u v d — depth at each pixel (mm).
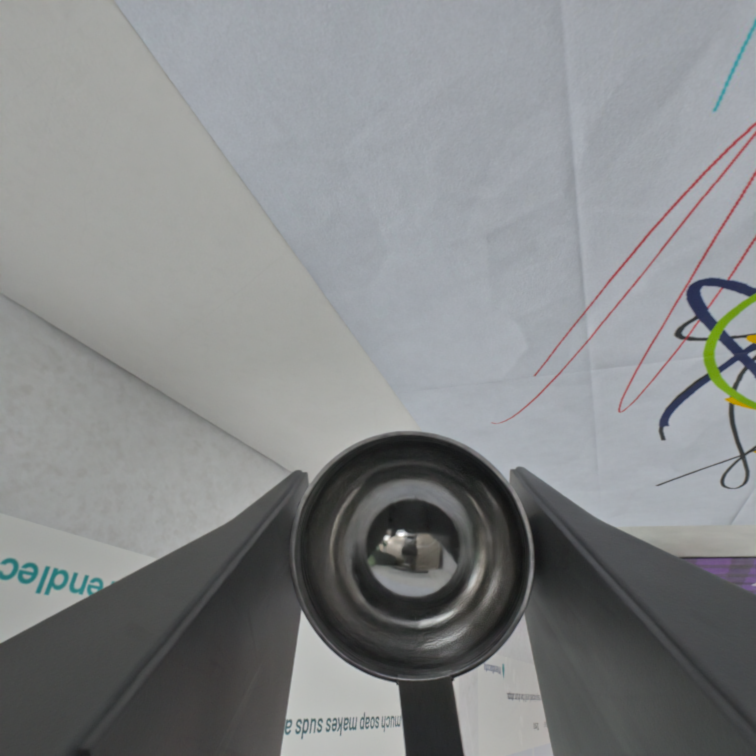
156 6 74
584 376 149
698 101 78
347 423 193
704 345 131
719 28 70
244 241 115
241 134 91
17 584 134
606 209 97
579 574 66
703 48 72
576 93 79
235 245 116
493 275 116
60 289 137
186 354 160
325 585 96
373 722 278
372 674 79
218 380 173
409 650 91
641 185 92
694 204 94
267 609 76
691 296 116
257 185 100
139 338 155
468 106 83
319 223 107
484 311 127
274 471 239
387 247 112
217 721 58
